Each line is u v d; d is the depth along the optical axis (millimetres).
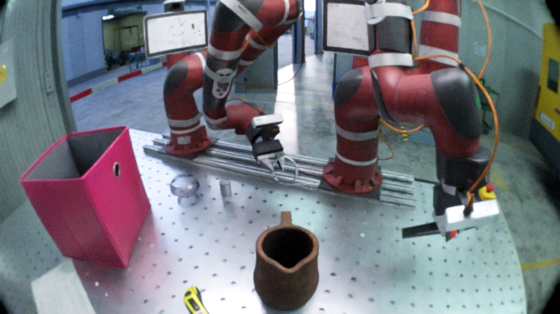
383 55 388
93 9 9039
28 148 1413
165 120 3879
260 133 784
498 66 3128
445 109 290
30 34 1108
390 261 546
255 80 5342
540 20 1818
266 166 738
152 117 4050
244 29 535
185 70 789
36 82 1375
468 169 292
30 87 1317
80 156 632
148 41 748
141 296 451
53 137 1707
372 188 746
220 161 933
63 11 7206
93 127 3829
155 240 616
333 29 618
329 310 446
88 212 423
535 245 1162
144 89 6156
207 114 761
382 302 446
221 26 513
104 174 467
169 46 807
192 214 720
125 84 7254
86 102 5721
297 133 3318
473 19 2980
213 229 668
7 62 884
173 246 603
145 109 4499
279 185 852
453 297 407
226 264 563
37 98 1432
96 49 10288
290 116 3874
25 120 1335
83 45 9352
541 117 1931
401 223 662
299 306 421
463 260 497
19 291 299
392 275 508
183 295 473
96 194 427
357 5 557
